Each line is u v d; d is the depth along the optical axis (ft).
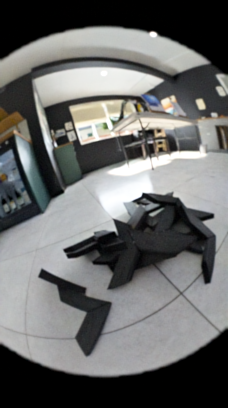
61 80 4.214
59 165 6.851
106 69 3.989
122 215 1.801
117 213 1.913
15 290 0.738
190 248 0.716
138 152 11.569
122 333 0.336
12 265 1.199
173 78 3.946
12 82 1.678
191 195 1.605
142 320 0.404
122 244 0.756
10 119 2.554
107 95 8.615
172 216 1.053
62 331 0.362
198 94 3.375
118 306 0.570
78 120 9.200
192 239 0.525
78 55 1.852
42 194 3.733
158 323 0.331
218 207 1.024
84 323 0.424
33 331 0.279
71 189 5.359
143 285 0.684
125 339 0.279
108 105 9.442
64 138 9.135
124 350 0.179
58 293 0.759
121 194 2.679
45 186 4.502
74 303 0.604
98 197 2.987
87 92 7.281
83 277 0.919
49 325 0.401
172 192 1.812
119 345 0.233
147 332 0.291
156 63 2.556
